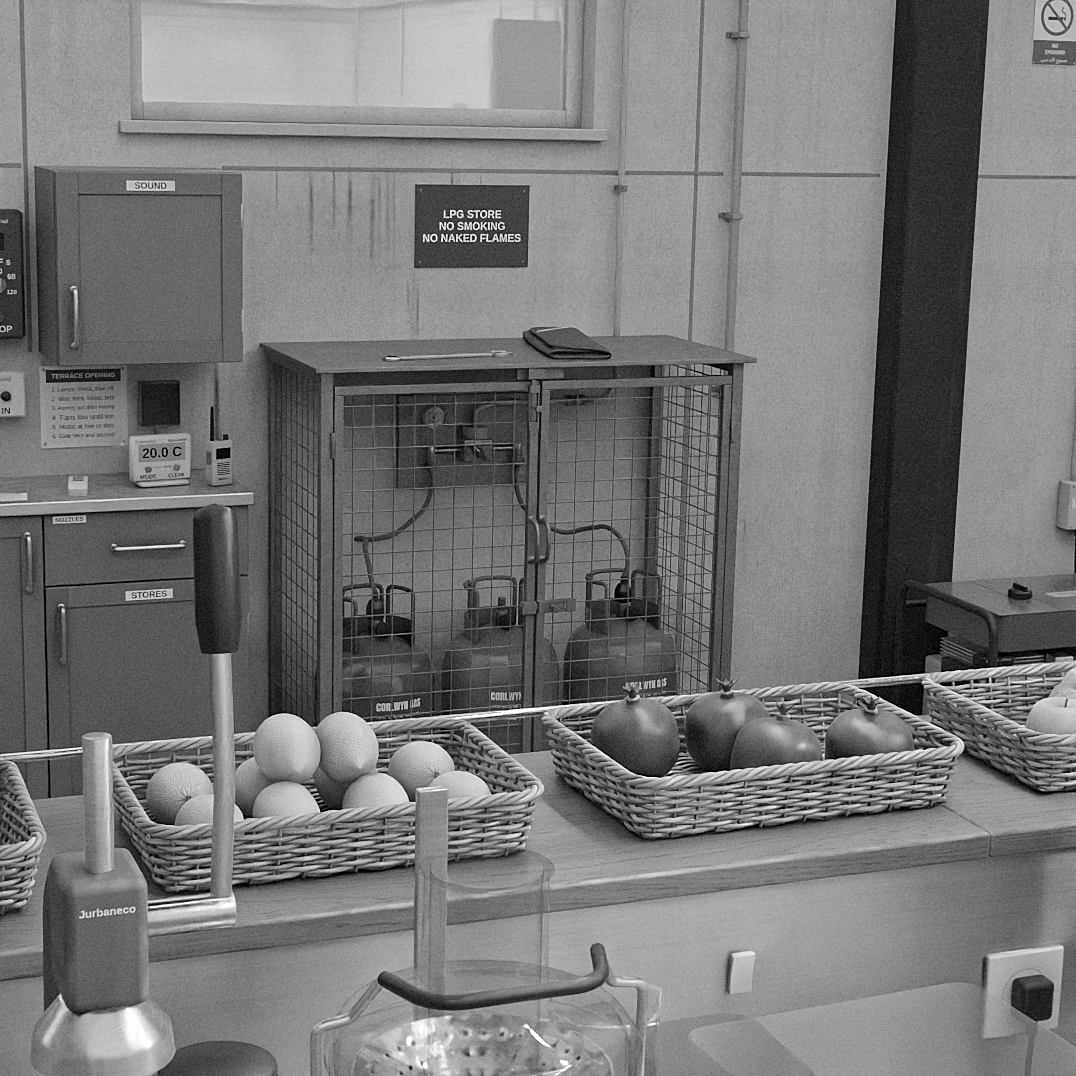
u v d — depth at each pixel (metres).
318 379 4.860
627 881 1.818
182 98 10.824
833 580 6.033
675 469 5.779
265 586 5.416
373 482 4.942
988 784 2.092
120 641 4.950
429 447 5.441
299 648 5.483
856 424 5.959
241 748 5.109
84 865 1.311
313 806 1.822
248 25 10.873
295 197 5.245
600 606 5.575
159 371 5.207
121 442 5.203
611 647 5.388
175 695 5.025
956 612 5.752
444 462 5.499
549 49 6.626
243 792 1.887
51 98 4.986
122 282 4.832
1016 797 2.054
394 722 2.031
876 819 1.981
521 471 5.584
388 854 1.806
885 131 5.811
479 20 9.379
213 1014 1.713
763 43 5.625
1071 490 6.197
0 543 4.803
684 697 2.143
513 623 5.331
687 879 1.840
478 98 9.443
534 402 5.031
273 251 5.252
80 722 4.953
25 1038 1.658
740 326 5.766
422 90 10.157
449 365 4.916
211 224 4.880
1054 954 2.007
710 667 5.374
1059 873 2.001
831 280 5.840
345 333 5.361
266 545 5.395
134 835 1.826
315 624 5.486
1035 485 6.222
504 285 5.492
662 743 2.021
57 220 4.748
